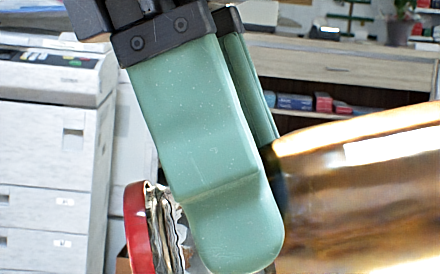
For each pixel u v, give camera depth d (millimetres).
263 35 5802
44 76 2721
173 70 299
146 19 301
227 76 301
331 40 5859
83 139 2796
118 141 3699
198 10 295
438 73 5922
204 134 300
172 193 303
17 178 2811
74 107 2818
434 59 5851
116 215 3807
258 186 303
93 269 3102
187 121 300
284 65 5845
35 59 2778
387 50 5825
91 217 2892
